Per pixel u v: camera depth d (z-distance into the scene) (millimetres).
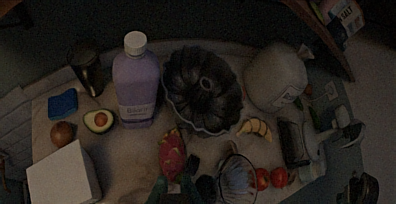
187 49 383
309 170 408
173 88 455
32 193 296
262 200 455
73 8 237
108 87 451
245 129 436
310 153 472
